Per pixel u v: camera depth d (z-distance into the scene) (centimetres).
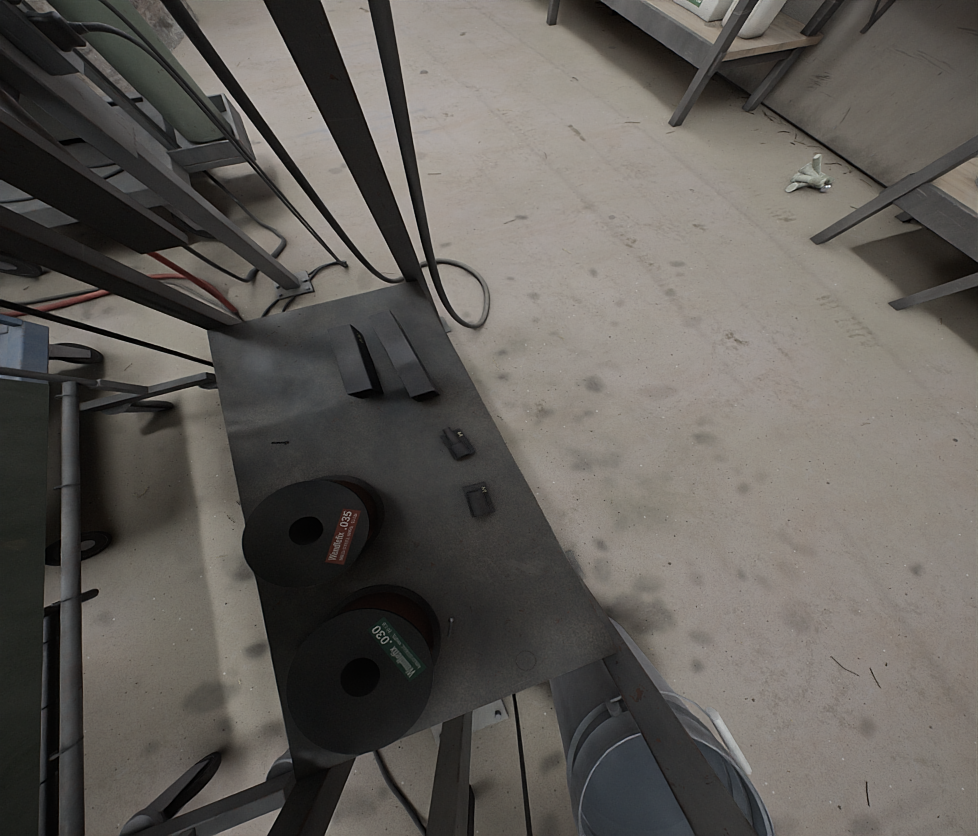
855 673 53.7
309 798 28.6
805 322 80.8
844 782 48.7
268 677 53.8
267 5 19.6
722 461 67.4
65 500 42.3
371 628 31.0
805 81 103.7
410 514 39.9
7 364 58.6
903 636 55.7
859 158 100.9
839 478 66.0
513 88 122.2
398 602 34.7
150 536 62.3
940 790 48.3
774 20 97.9
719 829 19.0
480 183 101.4
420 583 37.0
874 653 54.8
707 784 21.2
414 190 34.8
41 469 41.7
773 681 53.4
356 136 28.6
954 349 77.6
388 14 21.1
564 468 67.0
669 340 78.9
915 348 77.7
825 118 103.6
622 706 36.0
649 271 87.3
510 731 51.1
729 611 57.2
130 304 83.7
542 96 120.0
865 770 49.2
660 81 123.7
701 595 58.1
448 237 92.5
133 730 51.3
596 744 33.2
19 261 81.5
